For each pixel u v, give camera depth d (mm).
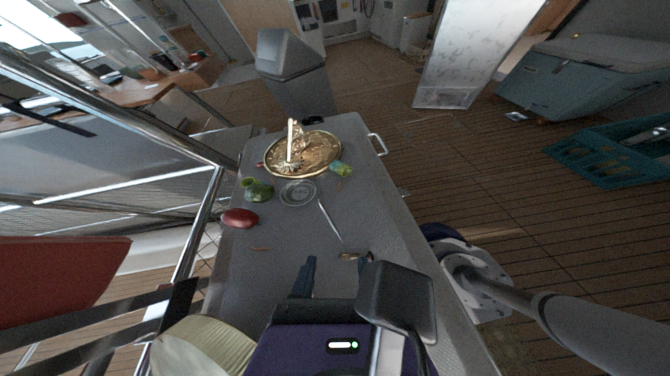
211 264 1312
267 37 864
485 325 579
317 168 405
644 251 642
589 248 673
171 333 148
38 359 1265
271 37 841
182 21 3024
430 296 55
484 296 516
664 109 899
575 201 795
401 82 1872
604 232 700
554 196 825
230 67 3519
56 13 1951
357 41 3317
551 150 958
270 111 1902
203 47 2867
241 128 907
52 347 1302
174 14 2925
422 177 1014
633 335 197
